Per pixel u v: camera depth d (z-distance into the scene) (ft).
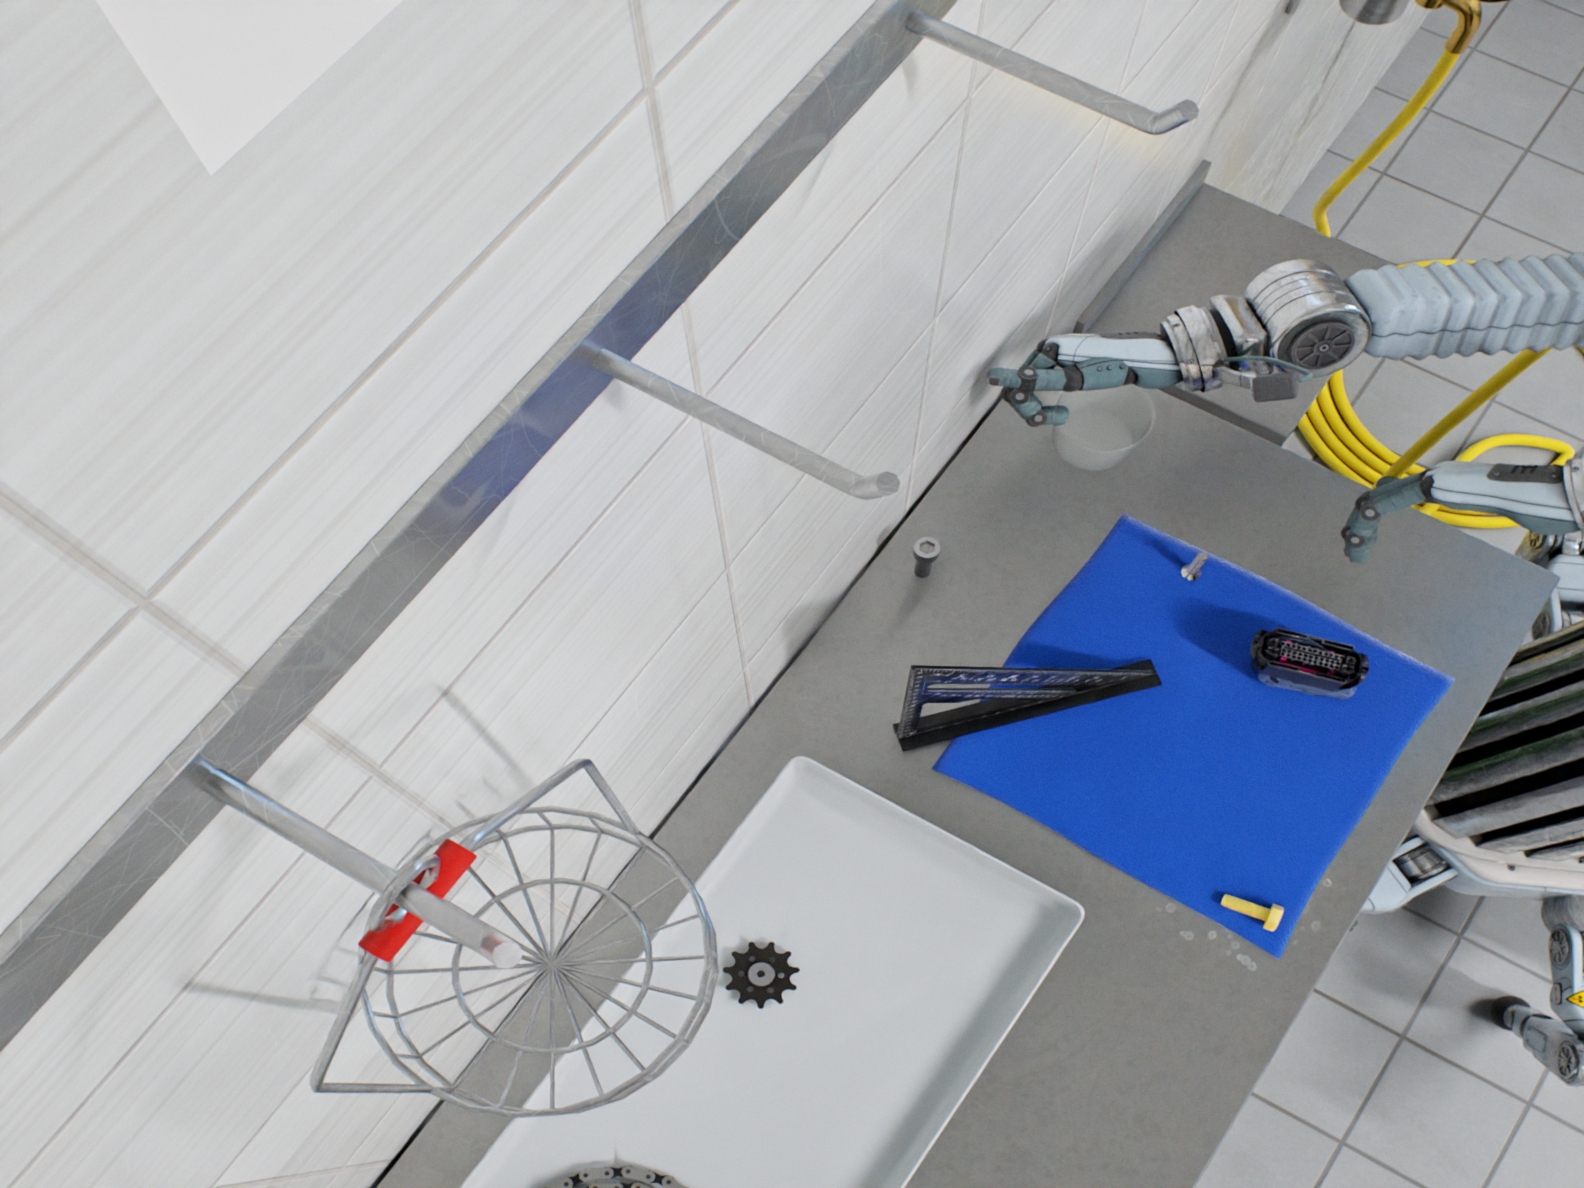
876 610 3.604
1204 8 3.158
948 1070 3.194
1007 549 3.666
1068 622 3.582
